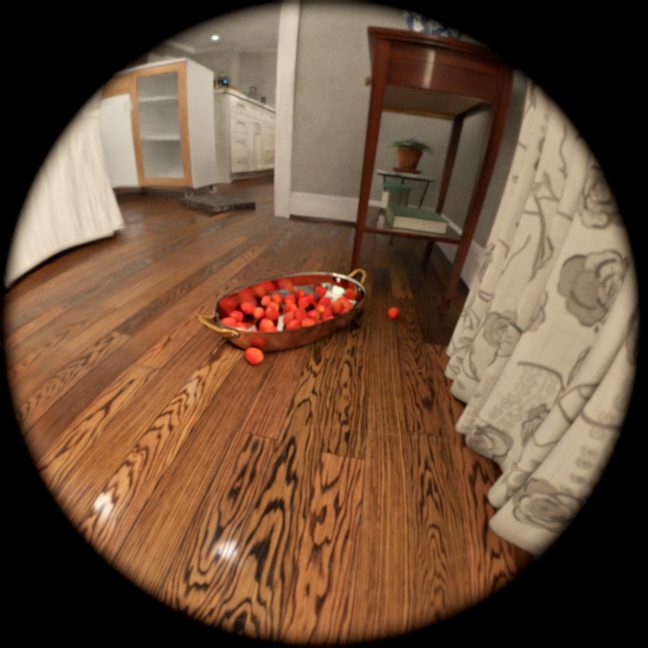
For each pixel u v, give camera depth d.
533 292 0.257
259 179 3.575
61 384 0.389
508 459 0.309
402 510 0.288
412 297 0.762
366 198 0.680
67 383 0.393
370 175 0.652
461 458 0.347
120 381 0.412
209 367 0.461
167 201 1.817
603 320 0.206
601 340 0.179
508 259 0.319
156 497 0.275
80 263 0.807
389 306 0.705
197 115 1.720
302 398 0.419
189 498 0.280
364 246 1.162
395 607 0.208
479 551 0.249
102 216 0.964
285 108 1.283
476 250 0.799
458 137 0.872
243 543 0.249
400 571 0.236
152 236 1.085
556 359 0.249
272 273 0.831
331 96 1.237
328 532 0.265
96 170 0.903
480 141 0.861
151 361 0.459
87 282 0.696
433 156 1.291
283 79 1.217
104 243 0.986
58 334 0.494
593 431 0.169
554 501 0.202
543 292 0.246
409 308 0.704
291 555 0.244
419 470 0.331
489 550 0.249
